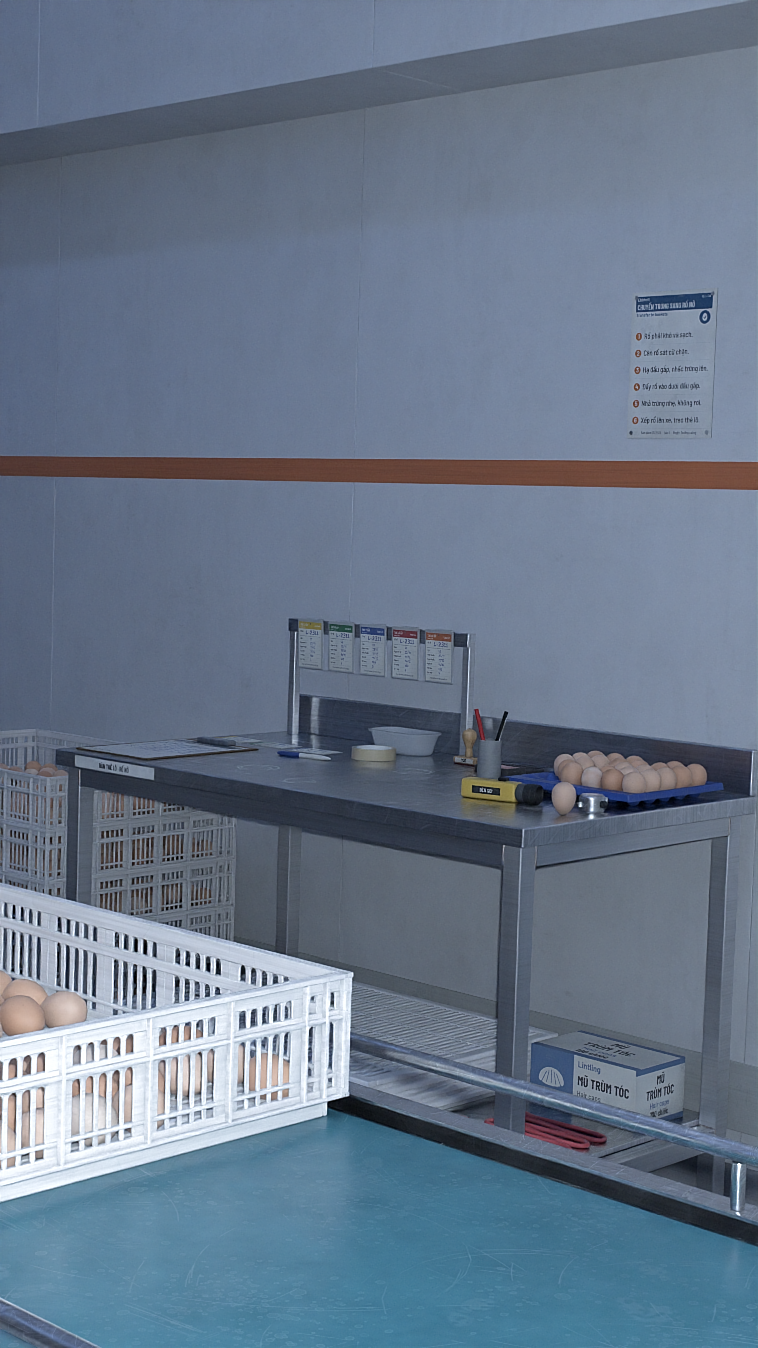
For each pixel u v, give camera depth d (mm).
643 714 4215
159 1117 1722
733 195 4017
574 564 4328
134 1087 1702
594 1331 1402
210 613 5148
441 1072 1828
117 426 5381
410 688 4674
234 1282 1470
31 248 5614
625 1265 1528
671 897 4182
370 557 4748
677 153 4107
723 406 4051
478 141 4473
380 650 4535
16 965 2219
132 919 2075
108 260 5382
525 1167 1791
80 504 5503
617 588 4251
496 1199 1665
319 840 4901
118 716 5421
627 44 3989
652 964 4222
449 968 4620
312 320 4855
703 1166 3986
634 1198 1709
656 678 4189
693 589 4117
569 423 4324
